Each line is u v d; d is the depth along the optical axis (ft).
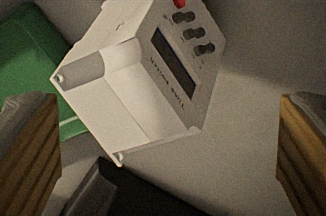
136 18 0.723
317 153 0.339
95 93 0.710
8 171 0.322
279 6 0.908
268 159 1.104
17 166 0.334
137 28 0.685
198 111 0.740
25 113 0.399
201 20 0.861
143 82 0.675
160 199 1.225
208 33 0.866
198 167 1.179
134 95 0.691
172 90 0.700
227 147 1.120
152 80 0.668
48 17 1.077
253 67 0.992
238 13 0.940
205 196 1.224
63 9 1.054
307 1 0.887
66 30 1.081
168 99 0.683
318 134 0.353
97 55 0.708
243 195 1.184
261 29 0.943
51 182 0.427
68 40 1.094
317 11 0.891
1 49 1.148
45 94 0.442
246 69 0.999
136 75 0.672
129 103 0.701
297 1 0.893
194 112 0.729
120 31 0.716
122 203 1.173
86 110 0.733
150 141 0.728
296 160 0.388
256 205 1.189
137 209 1.177
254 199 1.181
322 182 0.335
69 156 1.293
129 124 0.722
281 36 0.938
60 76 0.738
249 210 1.205
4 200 0.307
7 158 0.327
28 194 0.367
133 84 0.681
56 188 1.380
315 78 0.963
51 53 1.036
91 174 1.250
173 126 0.700
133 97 0.694
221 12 0.950
